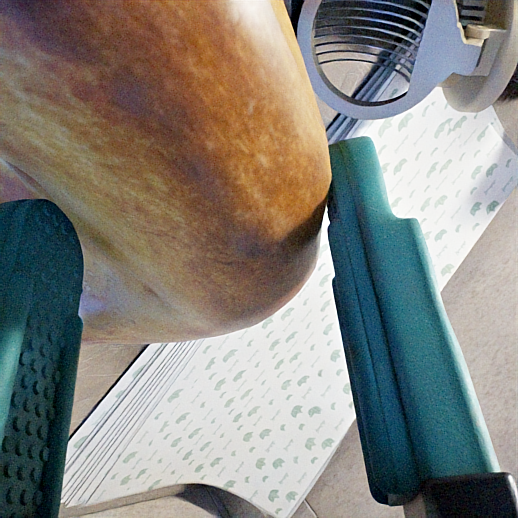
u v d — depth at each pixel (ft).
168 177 0.232
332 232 0.295
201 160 0.228
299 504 2.468
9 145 0.225
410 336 0.247
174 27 0.184
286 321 1.927
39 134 0.210
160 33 0.183
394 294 0.261
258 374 2.083
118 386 1.600
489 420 2.150
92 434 1.683
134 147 0.215
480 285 2.314
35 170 0.252
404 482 0.215
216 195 0.248
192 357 1.692
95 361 1.459
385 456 0.223
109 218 0.282
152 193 0.242
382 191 0.304
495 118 1.908
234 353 1.849
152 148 0.217
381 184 0.307
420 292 0.260
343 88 1.344
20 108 0.197
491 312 2.258
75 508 1.978
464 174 2.023
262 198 0.264
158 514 2.393
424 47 1.026
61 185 0.260
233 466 2.424
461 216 2.164
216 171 0.236
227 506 2.763
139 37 0.181
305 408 2.373
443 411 0.225
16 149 0.228
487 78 1.078
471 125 1.822
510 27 1.008
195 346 1.664
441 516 0.201
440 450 0.217
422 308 0.255
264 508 2.484
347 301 0.269
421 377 0.235
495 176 2.118
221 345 1.758
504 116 2.025
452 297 2.372
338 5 1.154
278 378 2.228
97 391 1.560
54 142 0.214
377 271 0.270
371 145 0.325
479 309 2.290
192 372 1.758
